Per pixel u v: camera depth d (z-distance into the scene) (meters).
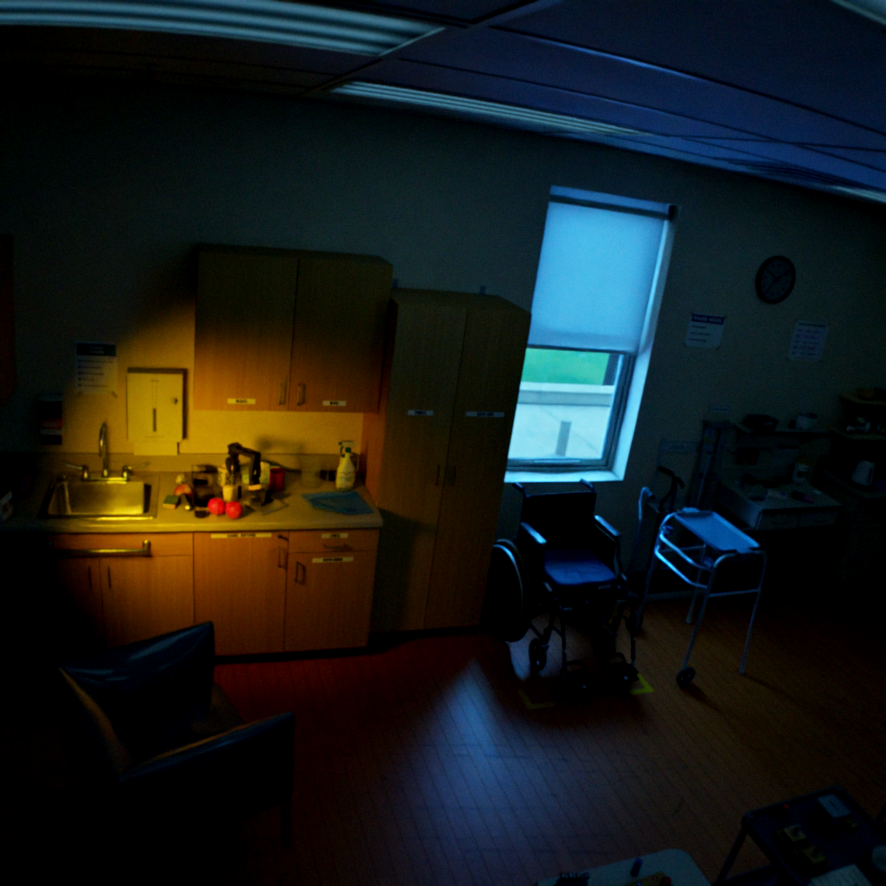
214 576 3.646
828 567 5.406
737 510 5.071
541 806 3.290
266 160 3.553
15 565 3.292
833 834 2.176
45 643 3.483
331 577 3.860
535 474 4.862
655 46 1.122
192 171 3.460
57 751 3.115
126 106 3.247
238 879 2.693
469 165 3.880
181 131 3.373
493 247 4.095
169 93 3.288
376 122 3.648
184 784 2.377
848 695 4.335
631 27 1.017
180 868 2.686
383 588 4.130
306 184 3.658
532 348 4.525
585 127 2.925
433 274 4.047
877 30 0.713
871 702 4.283
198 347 3.472
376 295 3.655
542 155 3.981
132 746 2.448
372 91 2.617
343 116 3.587
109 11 1.273
